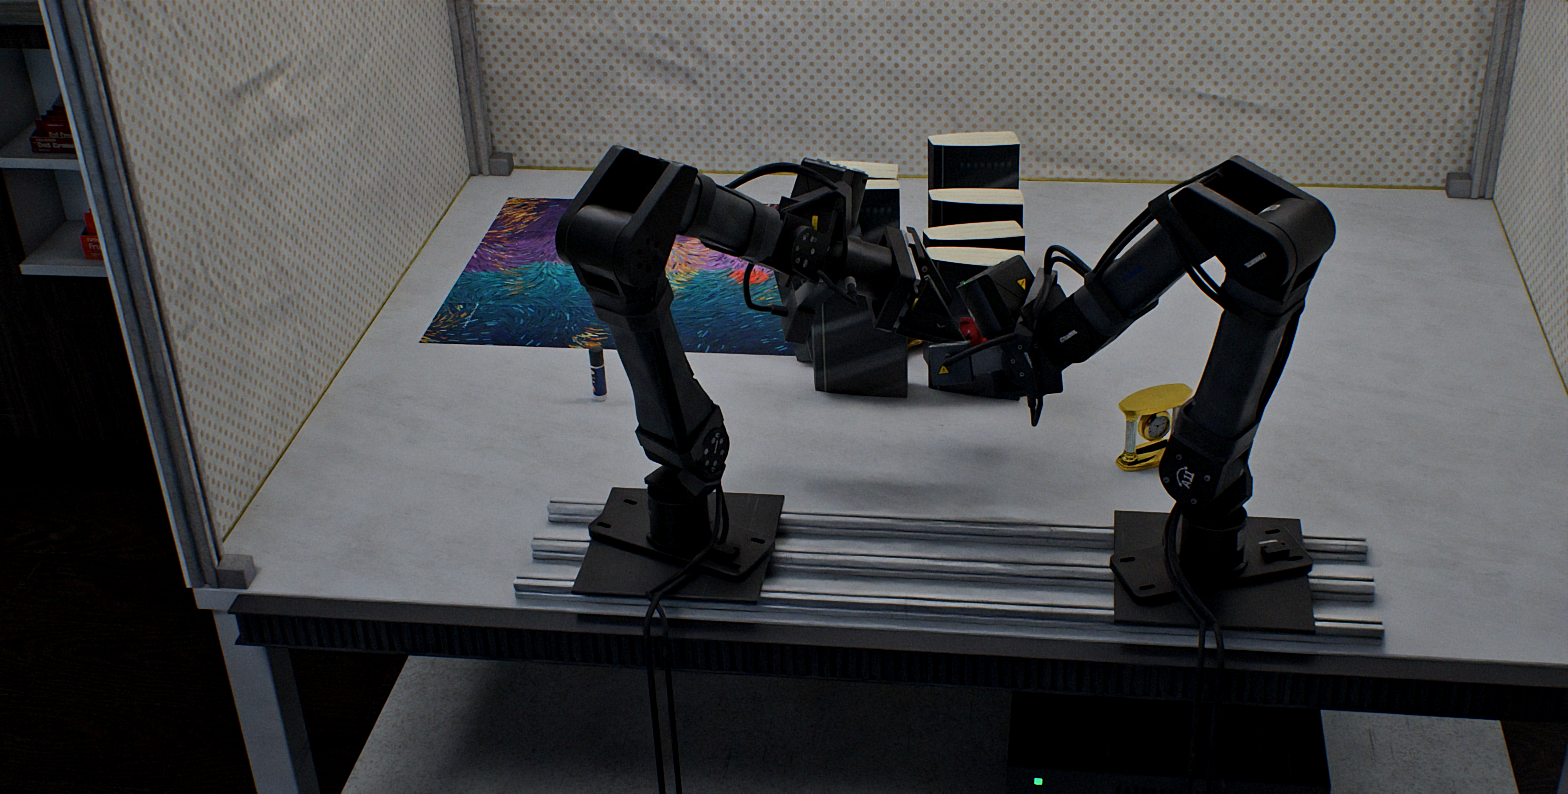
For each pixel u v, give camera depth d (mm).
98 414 3388
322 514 2104
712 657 1907
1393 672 1809
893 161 2782
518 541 2045
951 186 2484
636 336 1800
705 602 1927
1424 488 2062
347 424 2264
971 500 2077
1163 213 1701
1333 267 2502
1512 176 2538
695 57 2741
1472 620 1866
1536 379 2243
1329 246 1708
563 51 2765
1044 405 2238
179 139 1927
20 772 2824
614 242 1718
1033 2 2630
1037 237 2610
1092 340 1861
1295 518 1978
